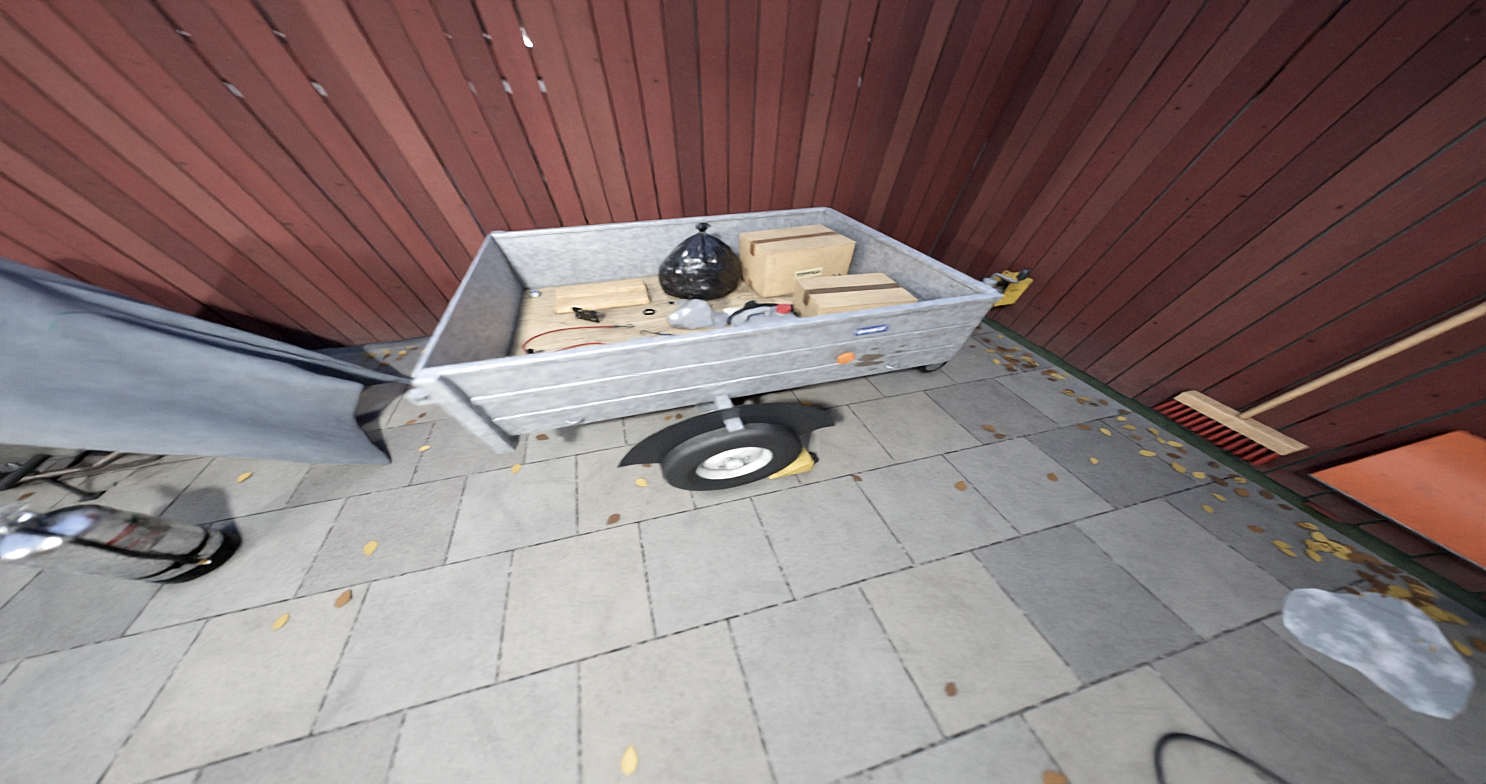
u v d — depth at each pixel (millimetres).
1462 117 897
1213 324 1376
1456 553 983
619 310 1561
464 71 1315
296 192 1461
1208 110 1256
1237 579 1117
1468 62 875
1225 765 817
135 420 1028
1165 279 1467
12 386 913
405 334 2085
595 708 899
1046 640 1002
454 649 995
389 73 1275
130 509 1330
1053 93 1652
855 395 1777
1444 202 941
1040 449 1514
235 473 1450
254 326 1847
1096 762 822
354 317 1933
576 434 1595
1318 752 831
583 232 1576
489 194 1625
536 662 971
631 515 1297
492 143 1483
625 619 1047
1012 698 908
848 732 863
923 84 1684
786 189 1931
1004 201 1978
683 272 1505
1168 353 1516
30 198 1299
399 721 884
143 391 1075
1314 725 866
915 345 1160
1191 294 1410
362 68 1239
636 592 1102
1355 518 1194
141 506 1340
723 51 1425
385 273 1791
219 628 1038
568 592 1103
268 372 1260
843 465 1457
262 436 1211
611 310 1562
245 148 1327
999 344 2105
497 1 1191
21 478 1169
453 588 1115
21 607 1083
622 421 1656
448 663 971
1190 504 1313
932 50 1586
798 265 1546
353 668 964
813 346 1037
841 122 1732
